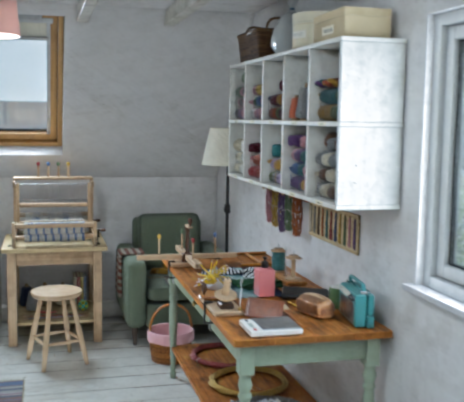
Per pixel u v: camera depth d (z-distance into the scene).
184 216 5.475
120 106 5.087
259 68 3.968
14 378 4.309
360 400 3.201
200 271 3.904
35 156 5.286
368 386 2.898
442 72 2.592
